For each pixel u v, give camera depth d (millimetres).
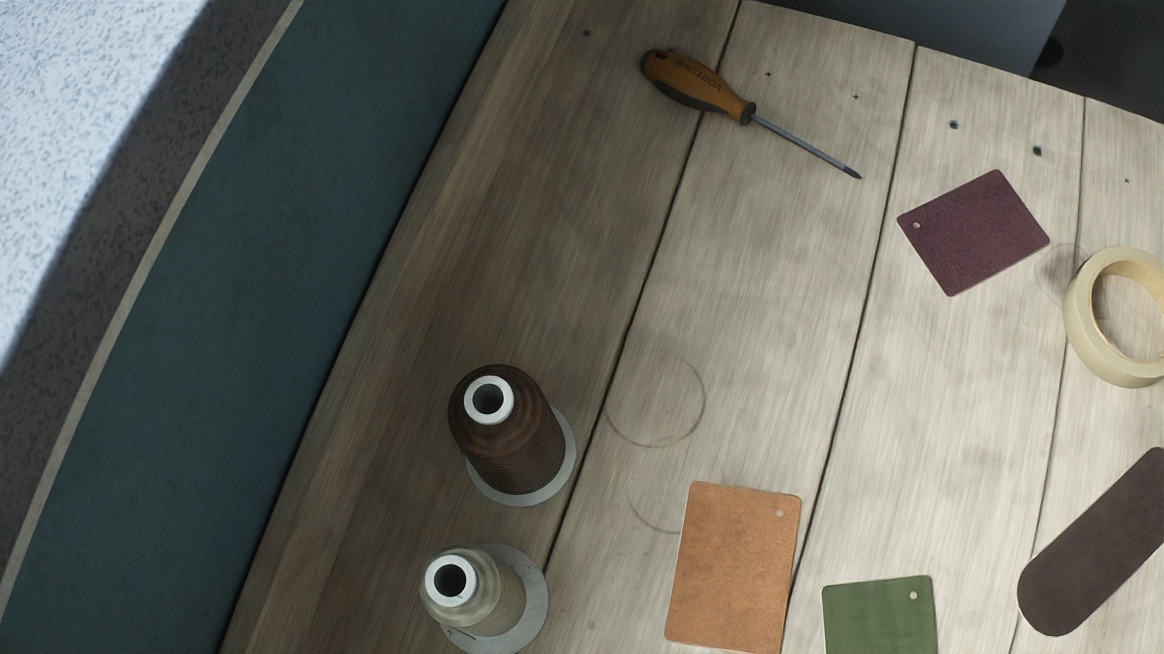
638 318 595
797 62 665
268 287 434
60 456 308
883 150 630
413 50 511
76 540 327
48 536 309
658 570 532
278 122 400
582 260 615
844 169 606
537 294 608
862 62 662
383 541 552
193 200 354
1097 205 600
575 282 609
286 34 383
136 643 384
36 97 276
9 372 238
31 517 297
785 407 564
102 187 260
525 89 652
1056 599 498
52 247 249
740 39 678
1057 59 1619
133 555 370
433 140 579
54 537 313
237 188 384
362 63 459
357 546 552
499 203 637
